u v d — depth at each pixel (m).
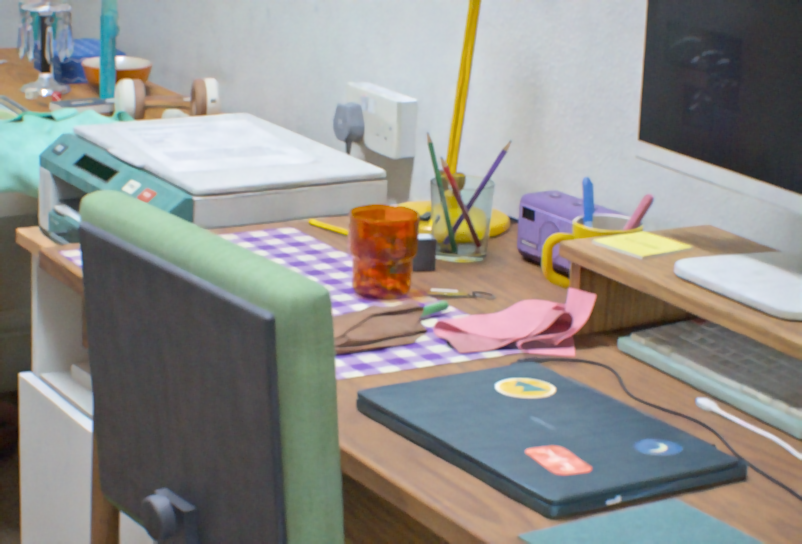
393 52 3.063
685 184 2.509
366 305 2.374
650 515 1.795
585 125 2.672
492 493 1.840
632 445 1.912
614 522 1.778
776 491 1.868
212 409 1.922
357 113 3.081
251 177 2.801
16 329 4.284
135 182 2.826
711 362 2.145
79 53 3.699
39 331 3.155
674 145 2.238
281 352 1.811
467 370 2.168
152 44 3.790
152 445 2.045
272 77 3.399
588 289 2.290
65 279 2.495
